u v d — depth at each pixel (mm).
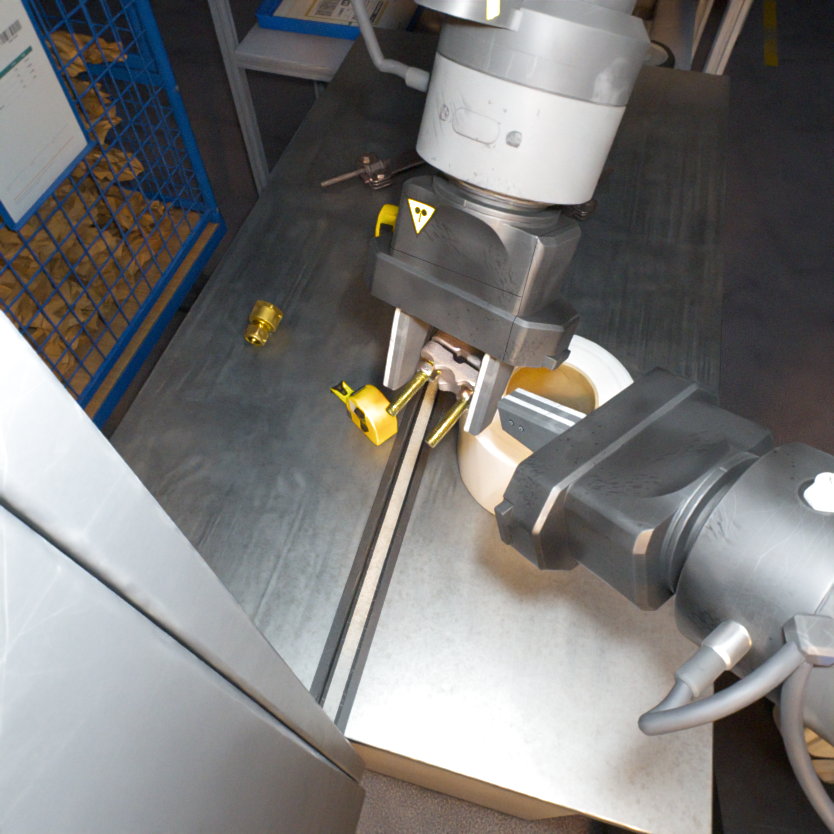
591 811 486
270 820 242
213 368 709
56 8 2708
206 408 680
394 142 929
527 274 301
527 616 563
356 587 589
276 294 769
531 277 302
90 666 101
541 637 553
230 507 619
